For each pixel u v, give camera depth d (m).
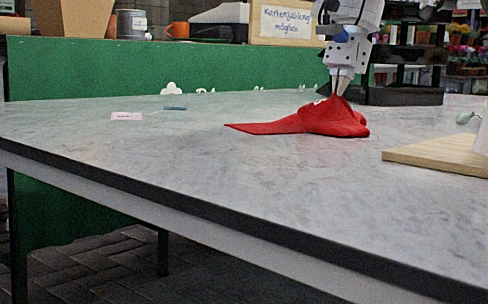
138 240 2.486
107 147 0.789
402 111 1.428
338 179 0.646
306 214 0.504
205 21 2.767
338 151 0.826
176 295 1.947
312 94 1.864
